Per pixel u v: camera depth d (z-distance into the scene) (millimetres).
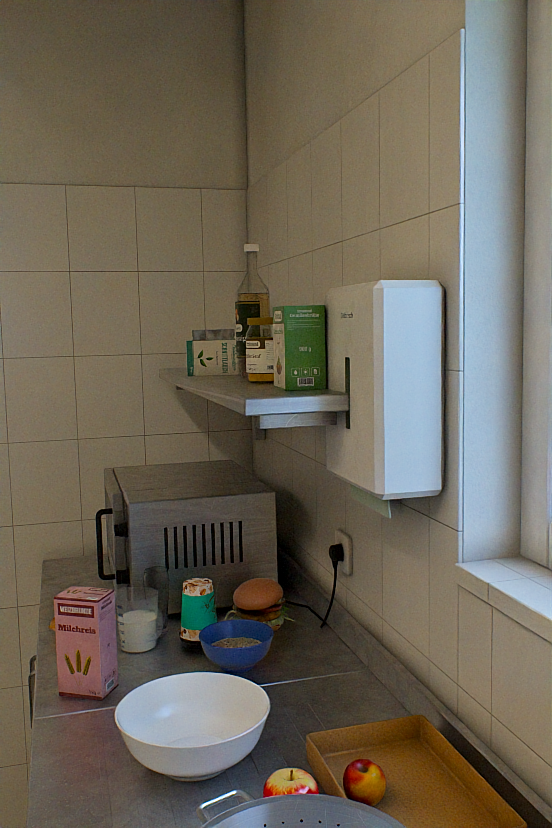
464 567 1197
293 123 1950
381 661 1467
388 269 1421
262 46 2190
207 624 1648
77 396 2345
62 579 2134
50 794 1141
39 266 2279
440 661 1298
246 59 2369
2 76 2210
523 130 1179
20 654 2374
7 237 2248
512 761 1097
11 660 2369
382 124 1415
